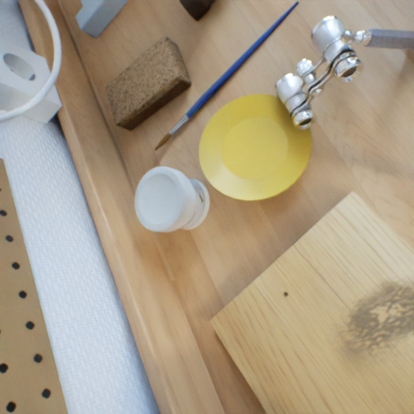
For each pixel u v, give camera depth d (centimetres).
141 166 46.1
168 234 42.7
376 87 31.7
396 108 30.7
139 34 48.8
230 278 37.6
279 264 33.0
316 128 34.3
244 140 36.7
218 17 41.9
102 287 37.8
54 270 34.4
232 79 40.0
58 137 46.0
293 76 33.6
